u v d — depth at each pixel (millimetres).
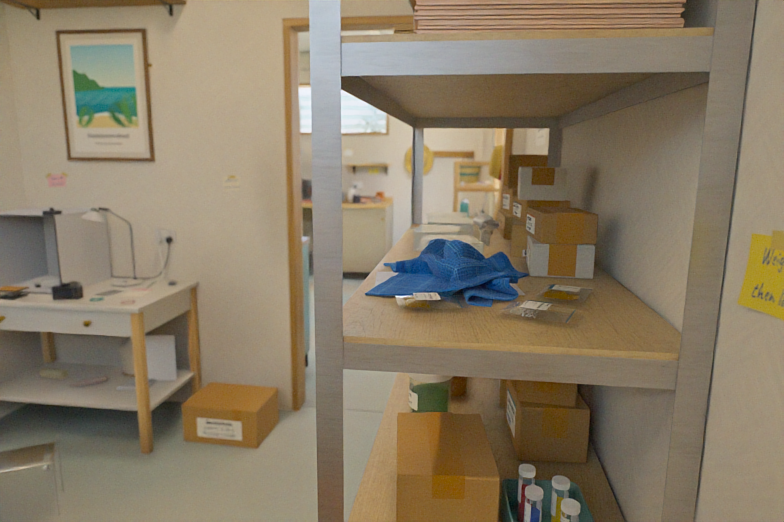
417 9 629
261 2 2829
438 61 591
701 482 630
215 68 2922
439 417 974
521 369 638
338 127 615
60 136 3113
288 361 3164
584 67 572
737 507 547
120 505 2326
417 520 811
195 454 2727
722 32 546
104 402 2796
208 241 3102
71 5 2917
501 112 1495
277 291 3097
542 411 1038
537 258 993
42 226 3179
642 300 860
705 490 619
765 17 526
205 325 3197
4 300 2681
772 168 505
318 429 685
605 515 901
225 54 2902
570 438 1045
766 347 504
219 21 2876
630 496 886
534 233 1035
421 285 909
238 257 3094
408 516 810
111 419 3080
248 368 3207
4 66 3032
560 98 1132
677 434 623
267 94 2909
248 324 3158
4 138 3048
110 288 2940
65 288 2686
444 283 924
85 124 3065
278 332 3141
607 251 1082
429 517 810
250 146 2971
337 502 699
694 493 633
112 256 3201
